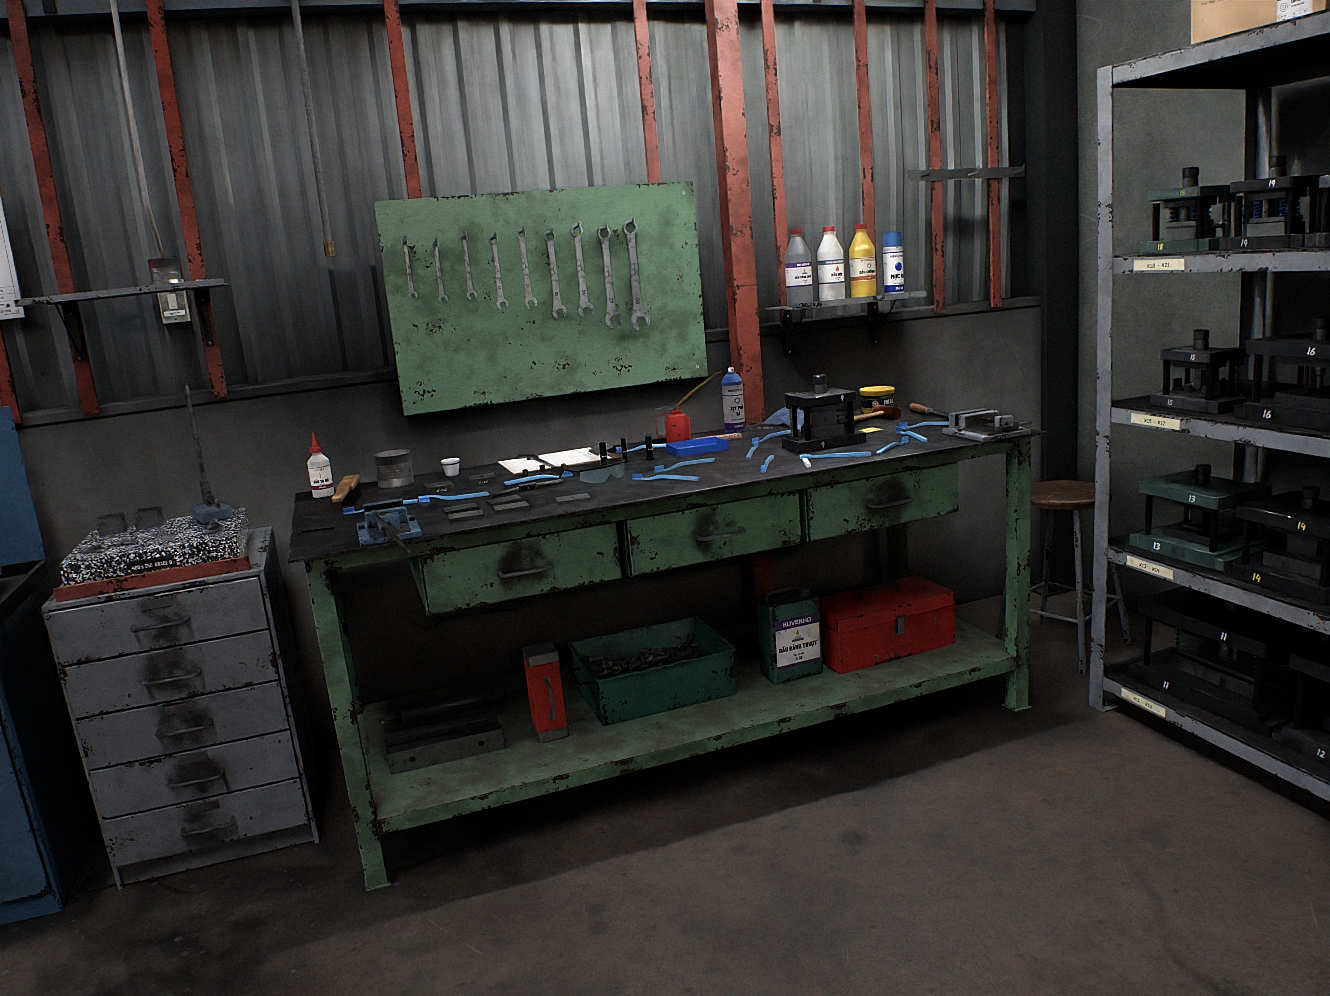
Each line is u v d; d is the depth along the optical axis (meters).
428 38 2.765
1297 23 1.879
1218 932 1.838
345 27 2.692
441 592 2.163
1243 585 2.255
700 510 2.344
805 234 3.307
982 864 2.138
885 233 3.143
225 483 2.719
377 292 2.882
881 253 3.446
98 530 2.466
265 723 2.333
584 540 2.256
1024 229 3.563
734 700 2.676
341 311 2.866
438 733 2.525
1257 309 2.713
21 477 2.401
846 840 2.281
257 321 2.791
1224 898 1.932
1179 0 2.848
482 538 2.172
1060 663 3.116
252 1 2.500
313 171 2.727
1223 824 2.179
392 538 1.991
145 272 2.637
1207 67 2.409
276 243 2.738
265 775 2.358
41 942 2.111
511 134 2.894
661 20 2.980
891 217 3.418
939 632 2.884
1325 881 1.941
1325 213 1.957
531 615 3.116
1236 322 2.869
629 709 2.603
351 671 2.769
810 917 2.020
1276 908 1.882
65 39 2.459
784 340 3.233
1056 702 2.856
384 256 2.712
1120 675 2.727
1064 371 3.522
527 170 2.945
